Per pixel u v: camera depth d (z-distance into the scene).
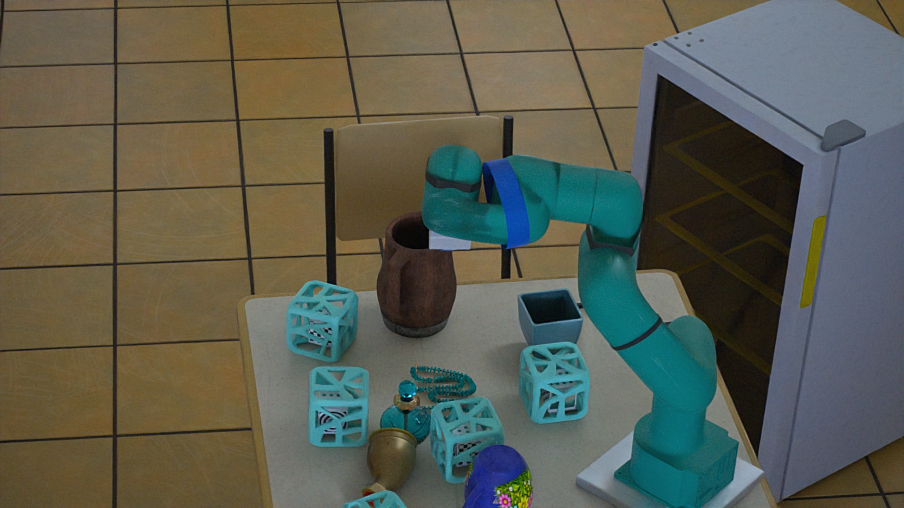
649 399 3.368
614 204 2.887
